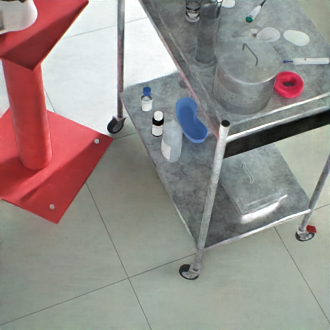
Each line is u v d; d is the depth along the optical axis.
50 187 2.797
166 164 2.630
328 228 2.828
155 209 2.804
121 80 2.736
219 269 2.688
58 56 3.184
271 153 2.700
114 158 2.916
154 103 2.779
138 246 2.709
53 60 3.169
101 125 3.000
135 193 2.835
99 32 3.285
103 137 2.949
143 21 3.348
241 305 2.617
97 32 3.284
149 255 2.693
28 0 2.175
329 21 3.460
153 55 3.239
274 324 2.589
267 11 2.215
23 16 2.188
